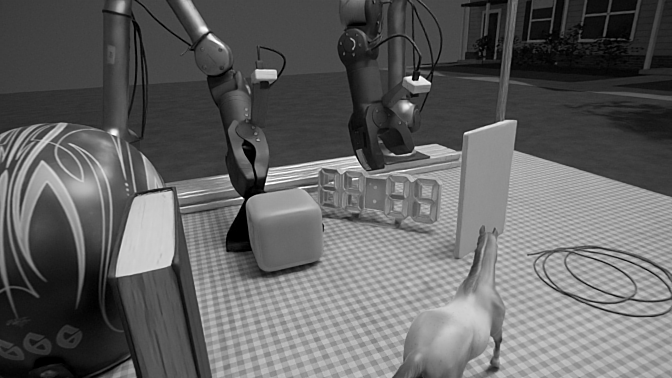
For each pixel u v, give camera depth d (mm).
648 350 446
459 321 318
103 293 389
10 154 387
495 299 362
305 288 583
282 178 943
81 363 414
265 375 432
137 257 246
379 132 772
